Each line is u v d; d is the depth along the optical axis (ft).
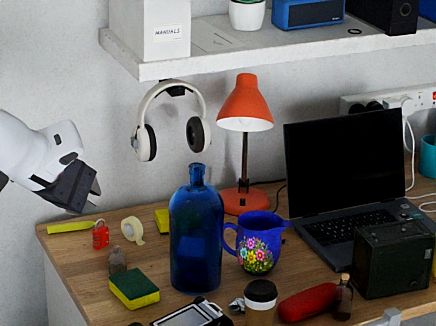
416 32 7.203
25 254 7.579
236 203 7.670
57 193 5.126
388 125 7.683
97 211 7.702
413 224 6.671
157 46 6.373
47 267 7.419
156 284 6.713
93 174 5.362
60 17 6.892
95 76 7.209
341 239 7.220
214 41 6.786
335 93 8.226
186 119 7.704
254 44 6.760
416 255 6.538
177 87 6.839
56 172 4.992
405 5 7.161
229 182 8.137
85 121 7.328
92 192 5.503
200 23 7.173
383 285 6.559
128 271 6.660
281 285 6.735
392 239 6.476
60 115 7.217
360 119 7.574
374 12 7.146
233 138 7.971
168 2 6.270
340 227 7.396
